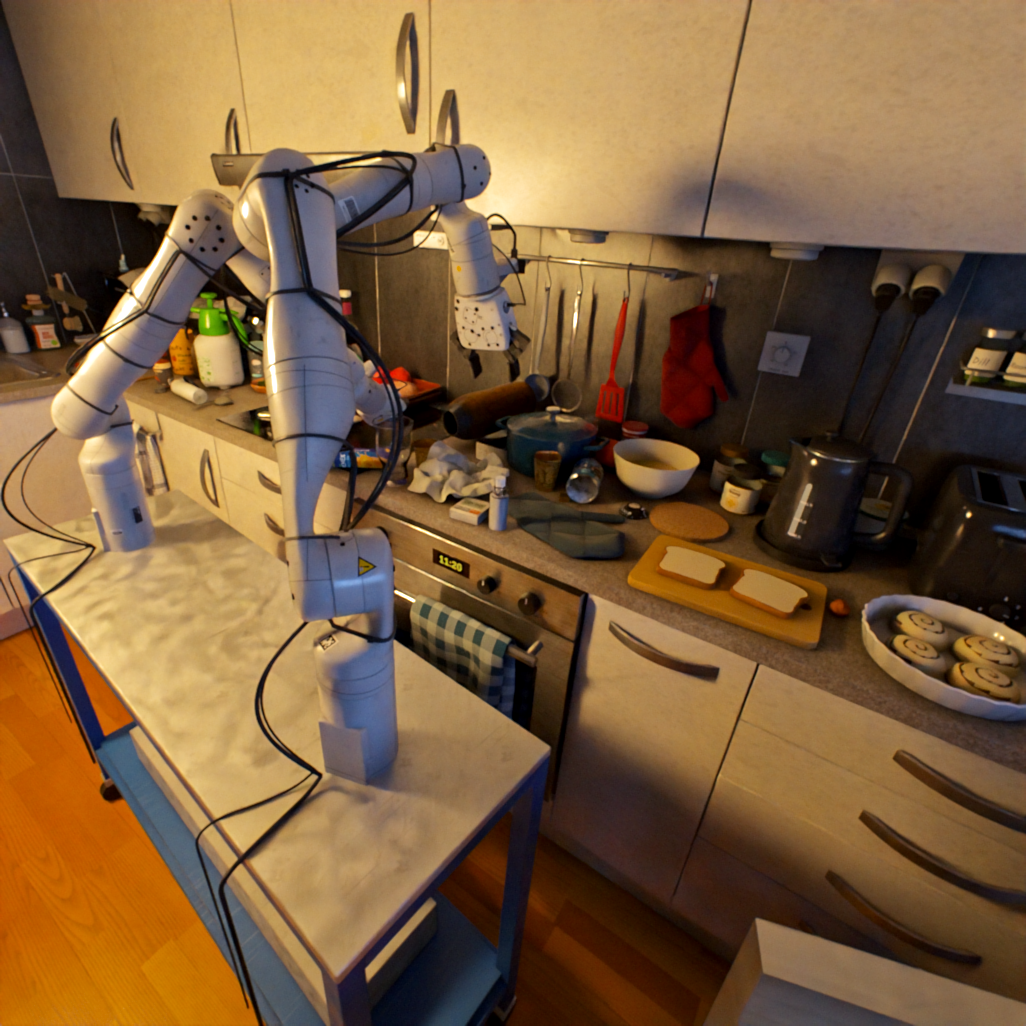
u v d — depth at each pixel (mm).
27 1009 1129
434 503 1205
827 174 816
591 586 982
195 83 1509
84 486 2010
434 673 872
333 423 585
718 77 849
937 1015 404
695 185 917
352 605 575
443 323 1733
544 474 1255
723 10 819
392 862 613
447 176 774
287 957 981
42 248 2177
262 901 1023
